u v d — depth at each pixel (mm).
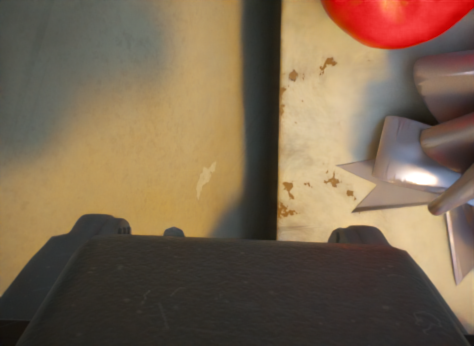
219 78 281
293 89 249
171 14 228
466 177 179
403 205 245
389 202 249
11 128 163
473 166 177
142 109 224
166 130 245
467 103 191
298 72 243
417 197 239
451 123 186
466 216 227
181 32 238
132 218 236
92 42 187
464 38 197
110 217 108
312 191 271
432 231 244
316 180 267
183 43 241
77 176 196
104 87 199
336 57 229
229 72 290
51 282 78
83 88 188
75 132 190
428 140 191
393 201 247
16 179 170
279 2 331
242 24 291
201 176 288
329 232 278
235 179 331
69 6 174
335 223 273
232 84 297
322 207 273
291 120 258
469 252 238
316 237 285
